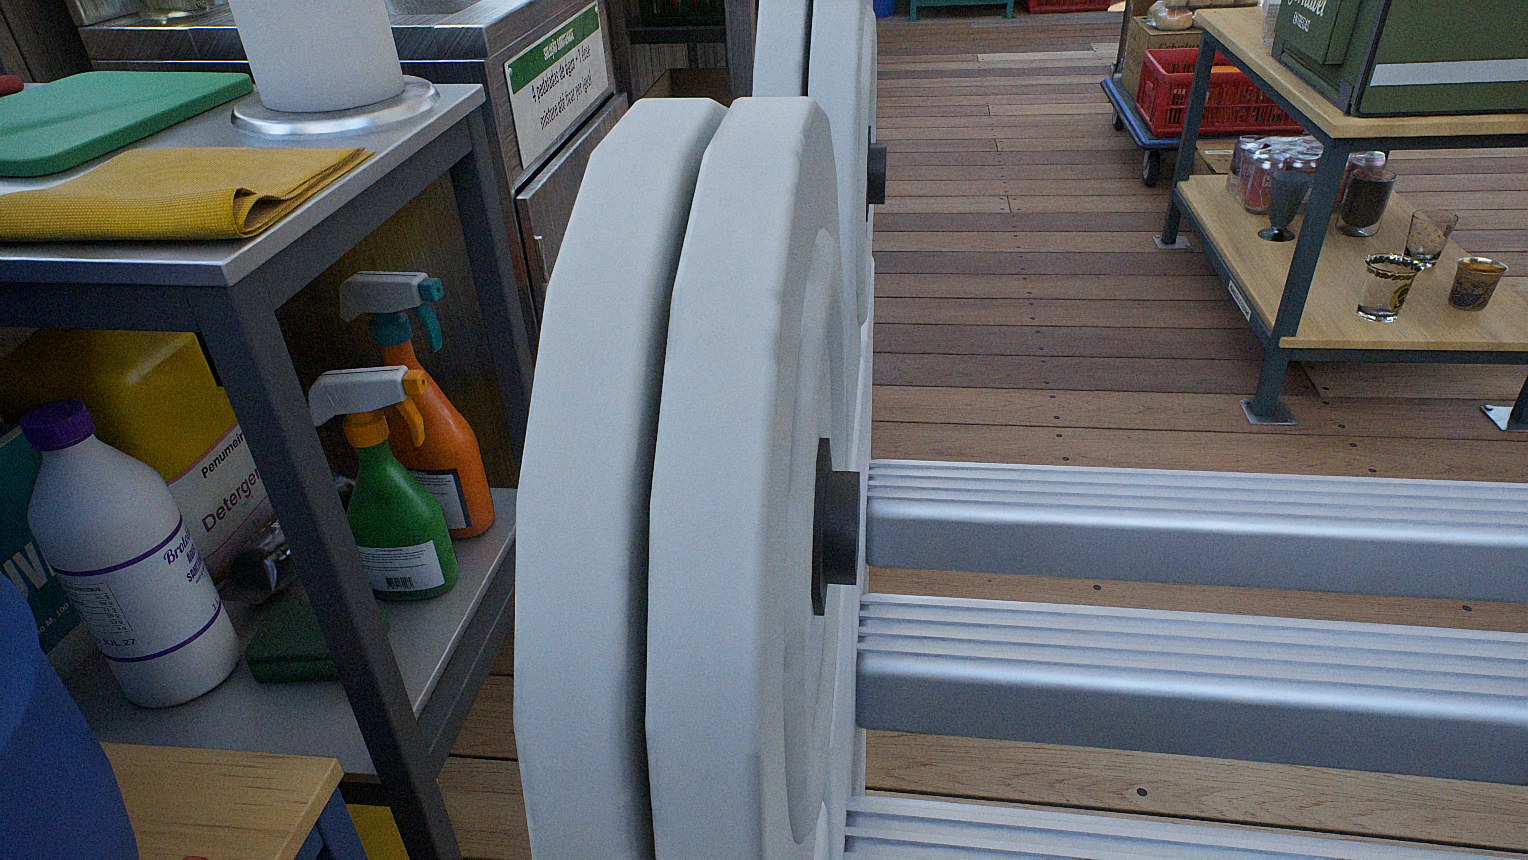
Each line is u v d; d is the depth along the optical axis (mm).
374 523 847
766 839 78
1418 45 1487
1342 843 206
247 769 660
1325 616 1422
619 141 91
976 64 4250
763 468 72
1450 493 297
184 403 865
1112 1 5214
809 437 88
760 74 183
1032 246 2584
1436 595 295
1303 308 1732
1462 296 1797
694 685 73
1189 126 2380
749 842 76
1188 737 249
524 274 1046
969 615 264
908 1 5518
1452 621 1405
